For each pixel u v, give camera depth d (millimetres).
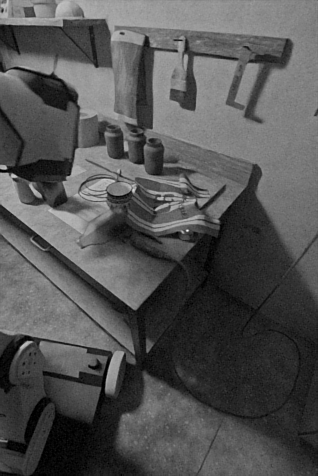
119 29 903
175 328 881
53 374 972
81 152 1131
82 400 921
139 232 712
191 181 931
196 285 1293
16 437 720
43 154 245
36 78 222
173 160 1087
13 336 614
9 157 217
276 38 632
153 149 873
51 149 248
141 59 919
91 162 1044
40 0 881
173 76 862
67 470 771
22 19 929
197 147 986
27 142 218
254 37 661
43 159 258
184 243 707
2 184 920
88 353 1013
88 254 669
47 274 1324
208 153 969
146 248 664
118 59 921
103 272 625
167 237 724
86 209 814
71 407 903
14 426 718
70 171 336
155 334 1093
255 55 684
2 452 679
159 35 823
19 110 201
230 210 1047
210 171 1015
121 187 798
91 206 827
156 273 626
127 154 1090
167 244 703
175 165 1023
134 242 683
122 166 1007
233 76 725
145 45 877
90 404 912
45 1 888
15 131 195
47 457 794
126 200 746
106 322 1130
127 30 846
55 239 708
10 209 808
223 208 834
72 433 845
